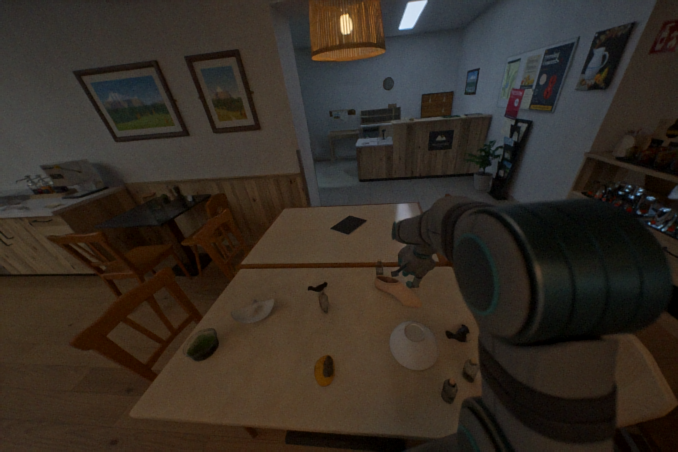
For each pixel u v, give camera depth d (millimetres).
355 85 5655
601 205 149
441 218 277
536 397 150
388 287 998
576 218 140
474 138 4037
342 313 968
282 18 1937
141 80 2022
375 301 1009
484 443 182
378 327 895
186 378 787
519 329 141
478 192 3718
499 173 3432
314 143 6487
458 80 5320
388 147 4239
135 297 1017
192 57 1886
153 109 2145
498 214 155
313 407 680
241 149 2291
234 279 1222
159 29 1824
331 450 1141
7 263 2504
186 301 1228
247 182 2463
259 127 2143
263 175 2381
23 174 2663
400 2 1913
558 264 126
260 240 1530
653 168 1552
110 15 1802
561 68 2357
